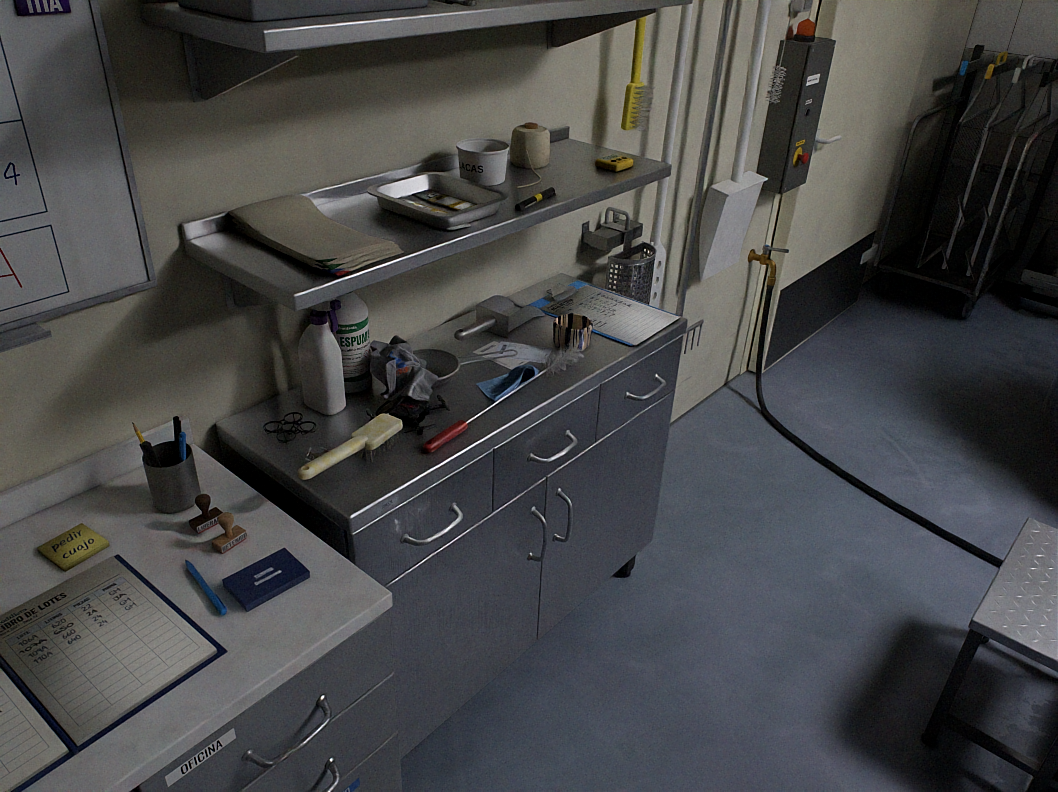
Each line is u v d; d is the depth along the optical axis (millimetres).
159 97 1341
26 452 1389
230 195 1501
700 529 2802
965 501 2988
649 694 2215
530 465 1811
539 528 1947
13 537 1371
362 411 1701
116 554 1346
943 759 2078
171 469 1394
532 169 1878
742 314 3503
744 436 3299
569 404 1842
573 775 2003
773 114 2976
